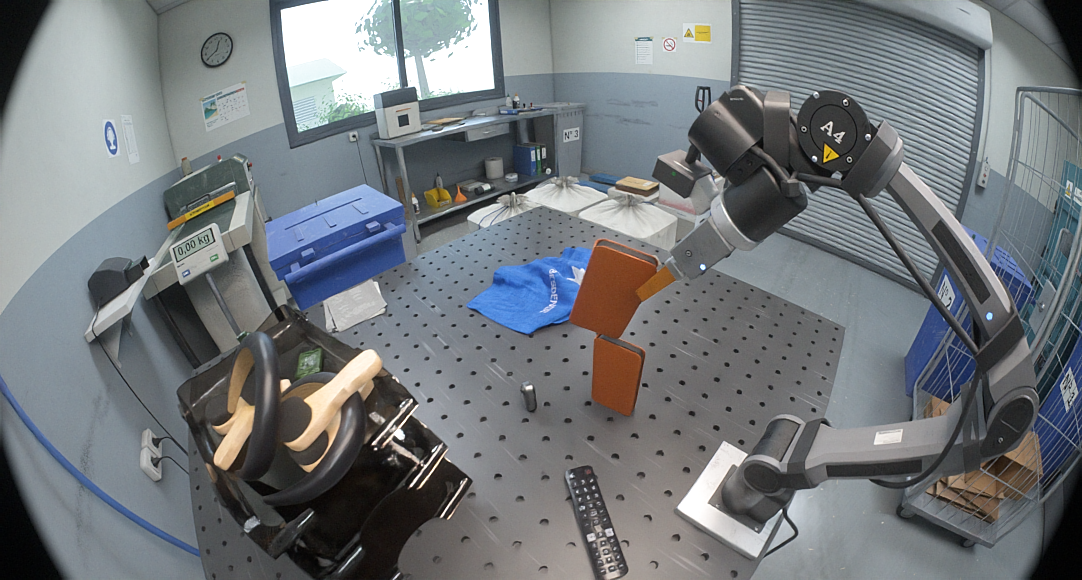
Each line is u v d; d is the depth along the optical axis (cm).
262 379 25.4
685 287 85.7
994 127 81.8
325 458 26.8
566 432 53.8
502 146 397.7
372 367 34.2
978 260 10.3
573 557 36.3
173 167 154.4
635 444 50.8
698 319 75.0
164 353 88.9
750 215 24.6
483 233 118.1
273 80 200.2
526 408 57.2
